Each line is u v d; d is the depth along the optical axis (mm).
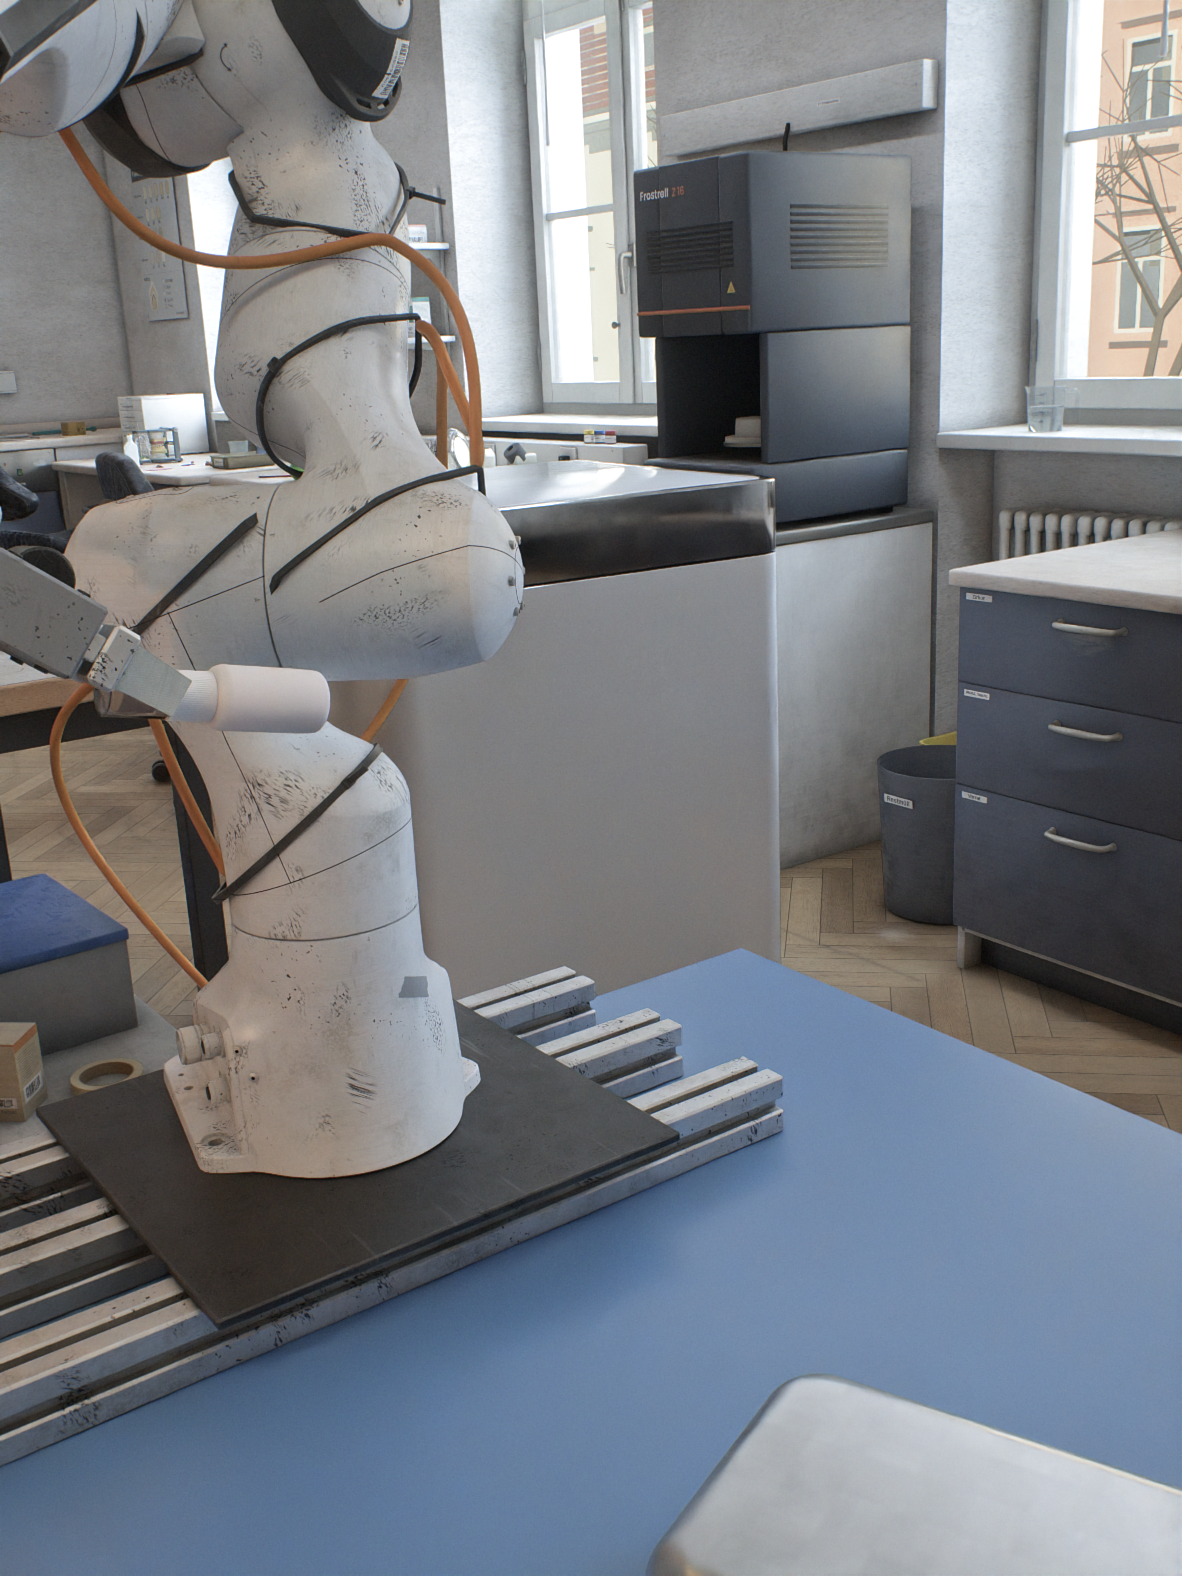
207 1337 810
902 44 3627
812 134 3904
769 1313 839
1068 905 2857
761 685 2710
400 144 5447
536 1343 823
